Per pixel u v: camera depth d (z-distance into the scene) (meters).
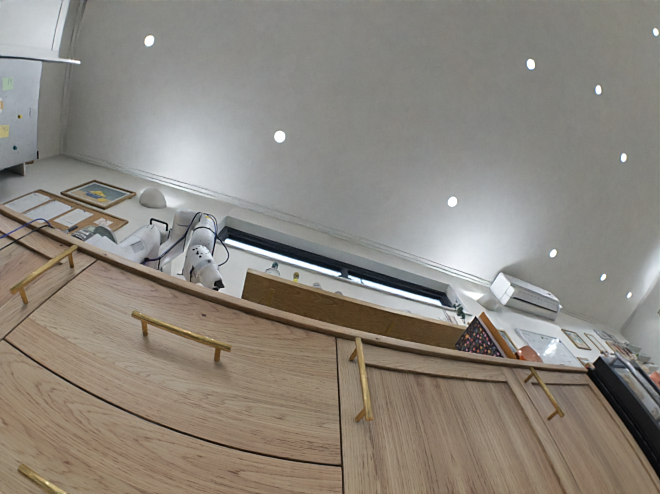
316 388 0.393
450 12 1.452
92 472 0.166
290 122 1.904
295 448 0.292
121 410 0.245
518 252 2.357
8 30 0.680
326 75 1.741
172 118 1.865
